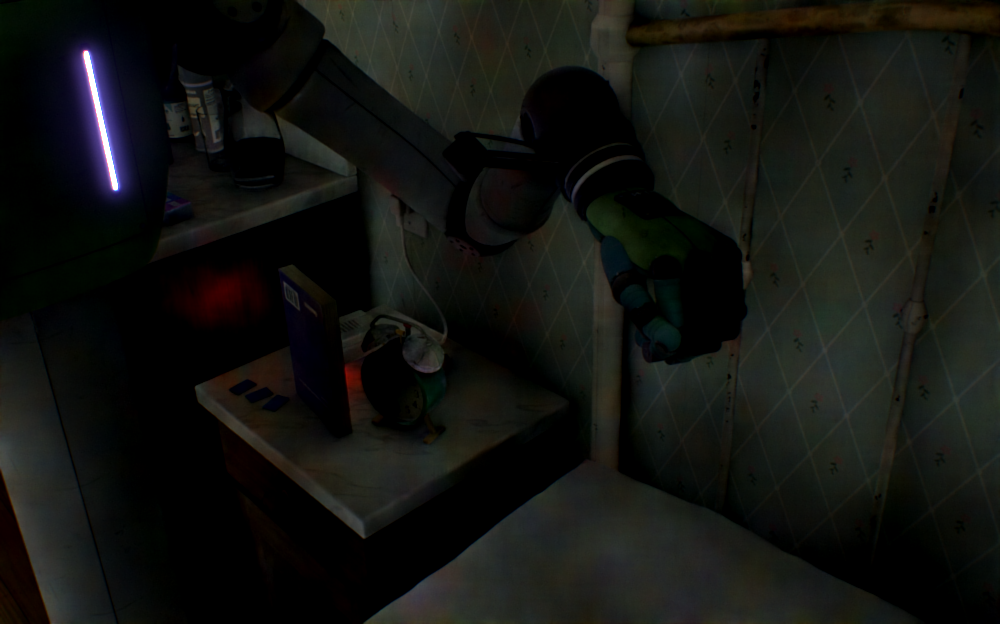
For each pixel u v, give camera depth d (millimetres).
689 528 927
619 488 1018
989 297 856
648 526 935
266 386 1411
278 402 1364
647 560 895
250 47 901
